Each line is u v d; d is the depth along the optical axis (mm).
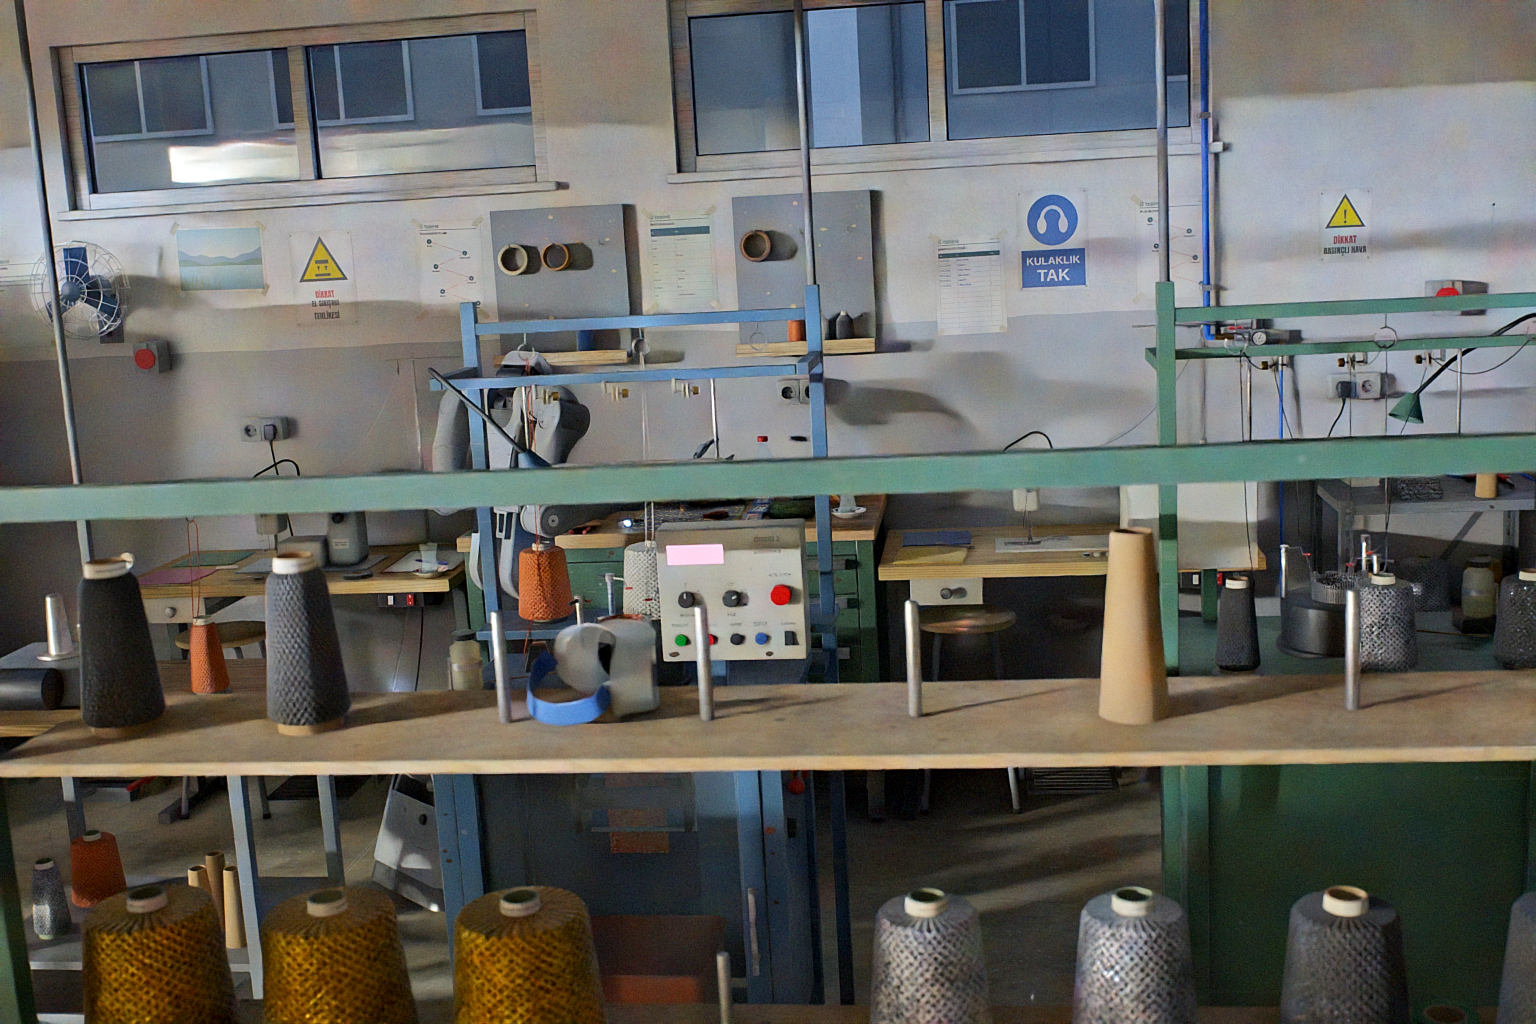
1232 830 3185
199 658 3571
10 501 1521
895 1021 1575
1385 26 4826
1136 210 5006
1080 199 5021
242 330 5428
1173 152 4935
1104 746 1453
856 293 5128
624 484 1446
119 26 5295
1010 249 5075
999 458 1401
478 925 1621
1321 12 4841
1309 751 1413
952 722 1543
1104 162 4994
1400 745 1411
